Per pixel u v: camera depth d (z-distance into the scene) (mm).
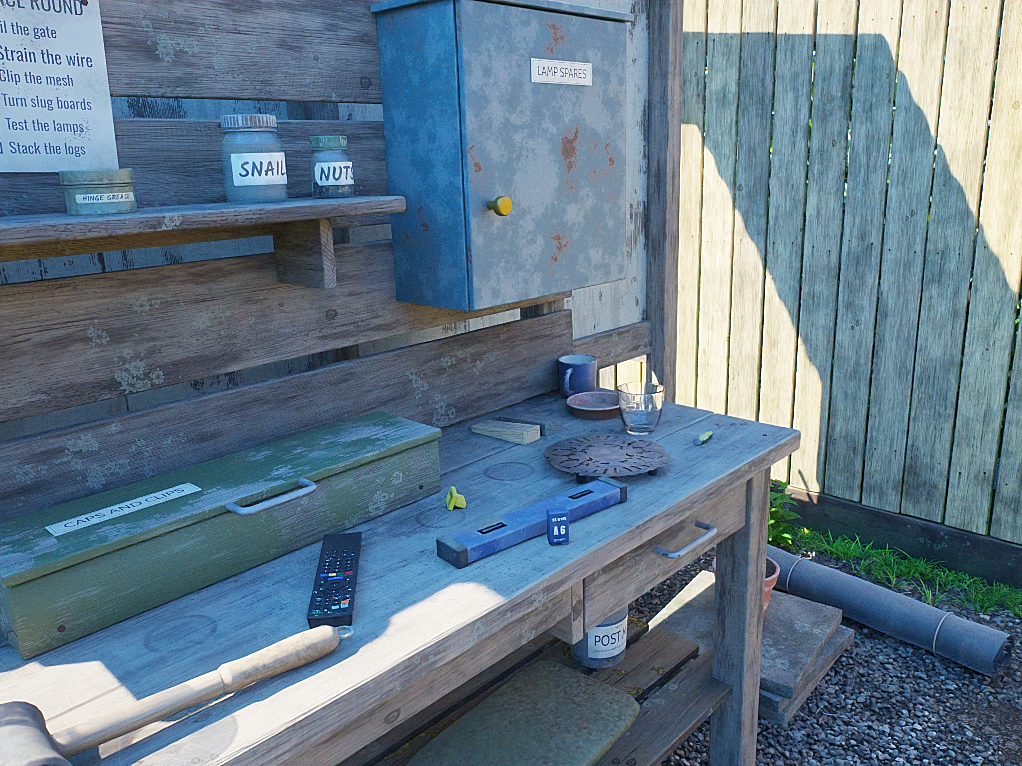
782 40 2557
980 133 2243
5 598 852
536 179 1329
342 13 1241
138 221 912
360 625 903
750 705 1612
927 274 2414
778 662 1970
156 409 1131
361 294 1349
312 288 1280
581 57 1361
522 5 1249
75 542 897
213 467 1107
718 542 1422
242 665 785
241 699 786
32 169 971
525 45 1263
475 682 1628
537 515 1109
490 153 1246
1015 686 2028
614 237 1504
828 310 2641
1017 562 2413
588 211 1438
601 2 2122
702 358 3004
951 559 2542
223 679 772
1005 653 2025
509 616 958
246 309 1203
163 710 734
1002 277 2282
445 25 1184
